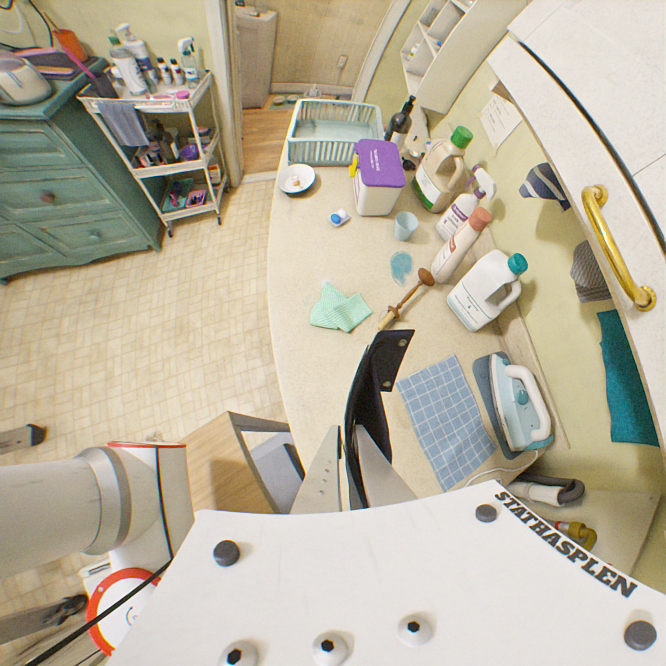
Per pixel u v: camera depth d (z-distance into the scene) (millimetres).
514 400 622
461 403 596
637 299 158
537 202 585
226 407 551
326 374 389
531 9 143
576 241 541
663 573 239
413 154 684
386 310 521
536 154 546
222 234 585
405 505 52
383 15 708
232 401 587
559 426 684
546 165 403
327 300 409
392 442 450
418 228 644
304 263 391
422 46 534
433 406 541
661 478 462
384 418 167
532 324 693
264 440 679
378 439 166
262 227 813
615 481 543
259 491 222
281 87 710
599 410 600
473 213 488
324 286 404
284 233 356
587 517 440
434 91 611
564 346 634
